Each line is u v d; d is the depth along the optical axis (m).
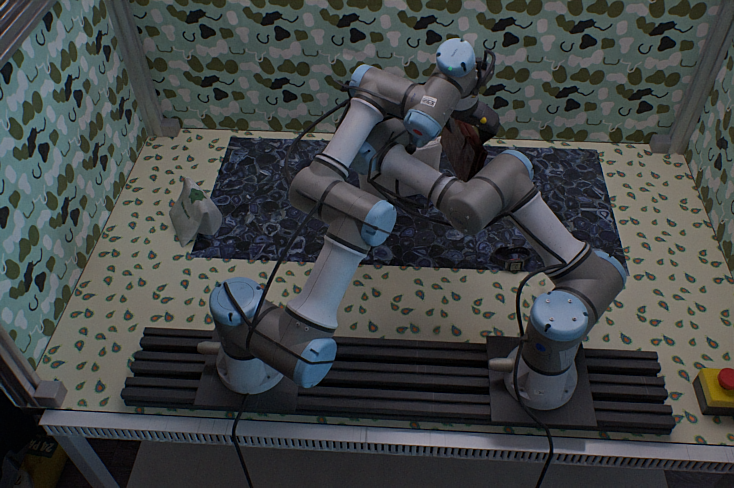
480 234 1.530
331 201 1.055
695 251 1.491
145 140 1.772
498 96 1.673
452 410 1.179
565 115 1.702
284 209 1.591
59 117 1.336
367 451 1.215
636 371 1.246
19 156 1.205
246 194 1.628
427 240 1.518
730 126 1.473
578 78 1.621
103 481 1.507
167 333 1.297
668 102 1.655
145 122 1.753
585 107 1.681
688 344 1.320
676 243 1.508
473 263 1.469
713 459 1.159
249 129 1.799
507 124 1.734
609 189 1.633
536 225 1.133
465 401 1.192
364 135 1.118
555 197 1.614
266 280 1.440
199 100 1.739
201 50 1.630
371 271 1.456
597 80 1.622
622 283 1.156
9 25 1.097
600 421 1.166
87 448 1.423
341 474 1.736
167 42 1.619
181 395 1.203
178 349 1.288
